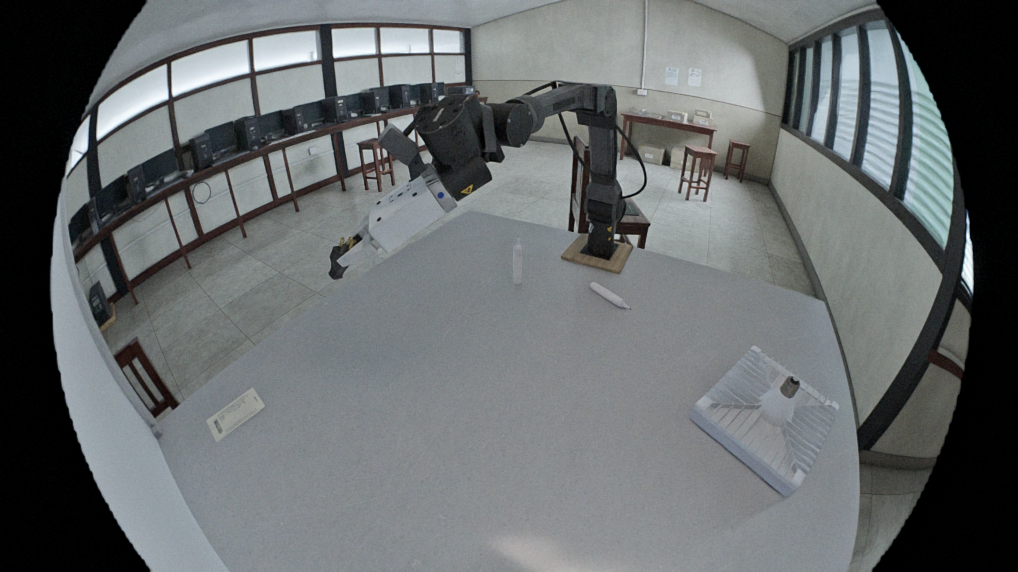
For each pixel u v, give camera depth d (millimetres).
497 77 6319
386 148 352
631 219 2049
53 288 92
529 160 5287
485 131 382
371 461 426
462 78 6374
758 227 3329
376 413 495
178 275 2586
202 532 271
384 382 547
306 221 3478
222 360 1721
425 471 419
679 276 811
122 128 1746
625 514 364
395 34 6088
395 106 4917
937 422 616
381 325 668
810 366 535
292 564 284
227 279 2506
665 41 4579
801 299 720
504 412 503
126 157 1943
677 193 4119
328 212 3664
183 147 2592
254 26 2630
